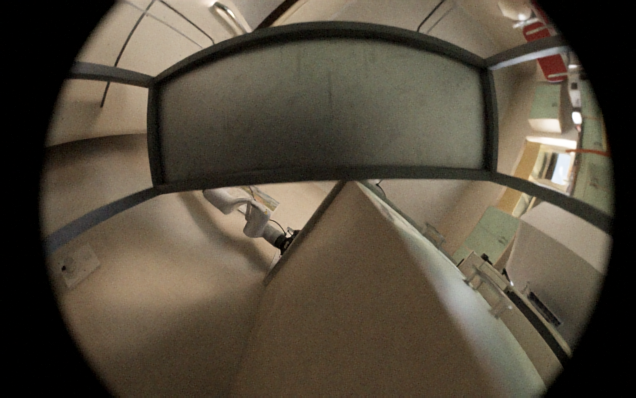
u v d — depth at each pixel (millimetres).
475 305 119
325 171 291
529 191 178
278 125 289
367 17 1795
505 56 138
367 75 260
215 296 411
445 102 269
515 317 224
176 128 278
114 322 110
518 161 1663
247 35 206
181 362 182
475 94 255
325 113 284
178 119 272
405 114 282
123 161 410
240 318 408
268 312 351
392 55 244
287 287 350
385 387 58
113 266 193
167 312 256
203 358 232
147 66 213
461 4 1276
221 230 660
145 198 253
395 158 308
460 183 2689
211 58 230
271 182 296
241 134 292
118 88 160
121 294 173
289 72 258
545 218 384
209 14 255
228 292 456
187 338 245
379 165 307
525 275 426
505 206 1714
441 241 446
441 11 1542
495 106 237
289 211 1282
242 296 482
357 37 233
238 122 284
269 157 307
